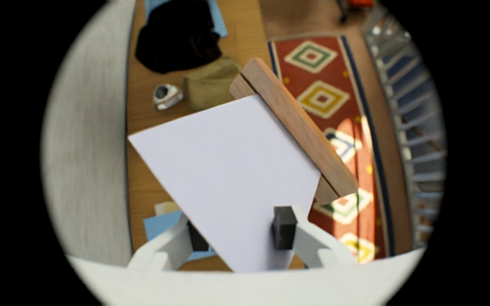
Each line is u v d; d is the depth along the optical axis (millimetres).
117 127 425
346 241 1087
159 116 438
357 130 1188
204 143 102
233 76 423
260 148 136
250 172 115
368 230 1086
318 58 1286
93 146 342
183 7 459
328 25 1333
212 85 419
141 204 408
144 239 395
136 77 461
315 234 77
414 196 1051
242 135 130
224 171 102
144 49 460
